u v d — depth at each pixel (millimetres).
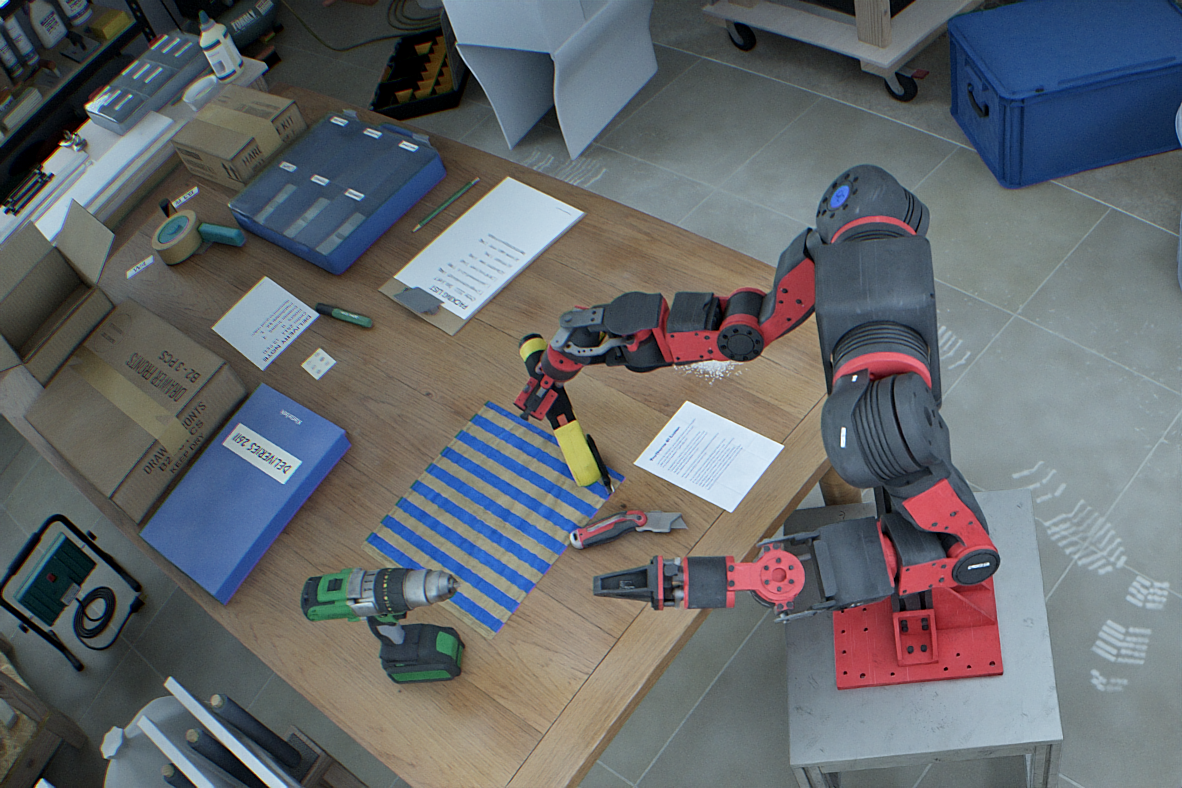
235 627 1520
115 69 2816
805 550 1897
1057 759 1867
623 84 2909
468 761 1455
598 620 1528
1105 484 2507
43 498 2501
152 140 1886
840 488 1953
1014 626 1855
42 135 2879
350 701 1481
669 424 1641
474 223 1799
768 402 1656
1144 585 2422
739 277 1745
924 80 2996
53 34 2583
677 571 1157
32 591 2141
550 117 2959
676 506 1592
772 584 1237
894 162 2864
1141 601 2409
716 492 1600
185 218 1780
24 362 1505
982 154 2859
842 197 1213
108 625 2361
